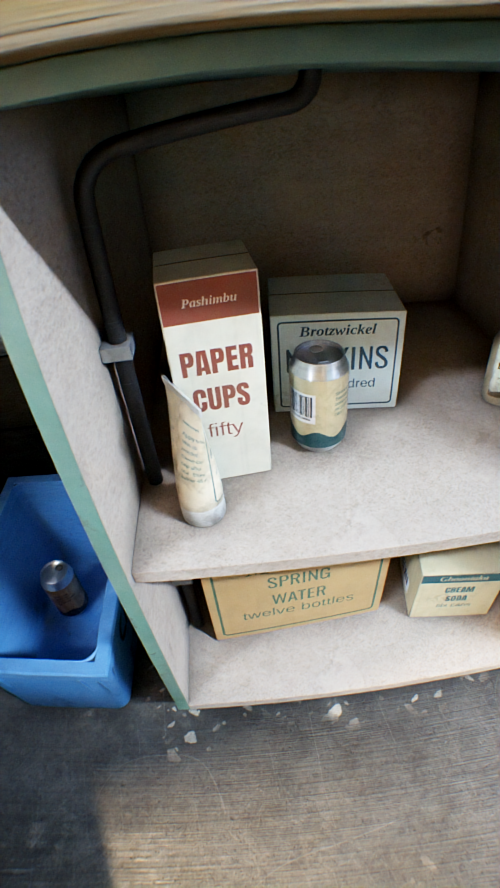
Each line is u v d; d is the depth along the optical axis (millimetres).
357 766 666
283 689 678
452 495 498
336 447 575
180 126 320
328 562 466
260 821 618
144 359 646
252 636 751
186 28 167
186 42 188
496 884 529
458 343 736
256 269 403
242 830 610
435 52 192
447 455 546
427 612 733
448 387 647
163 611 590
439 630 721
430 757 660
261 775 670
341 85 623
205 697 678
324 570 662
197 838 606
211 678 701
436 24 185
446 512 482
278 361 586
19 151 271
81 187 343
